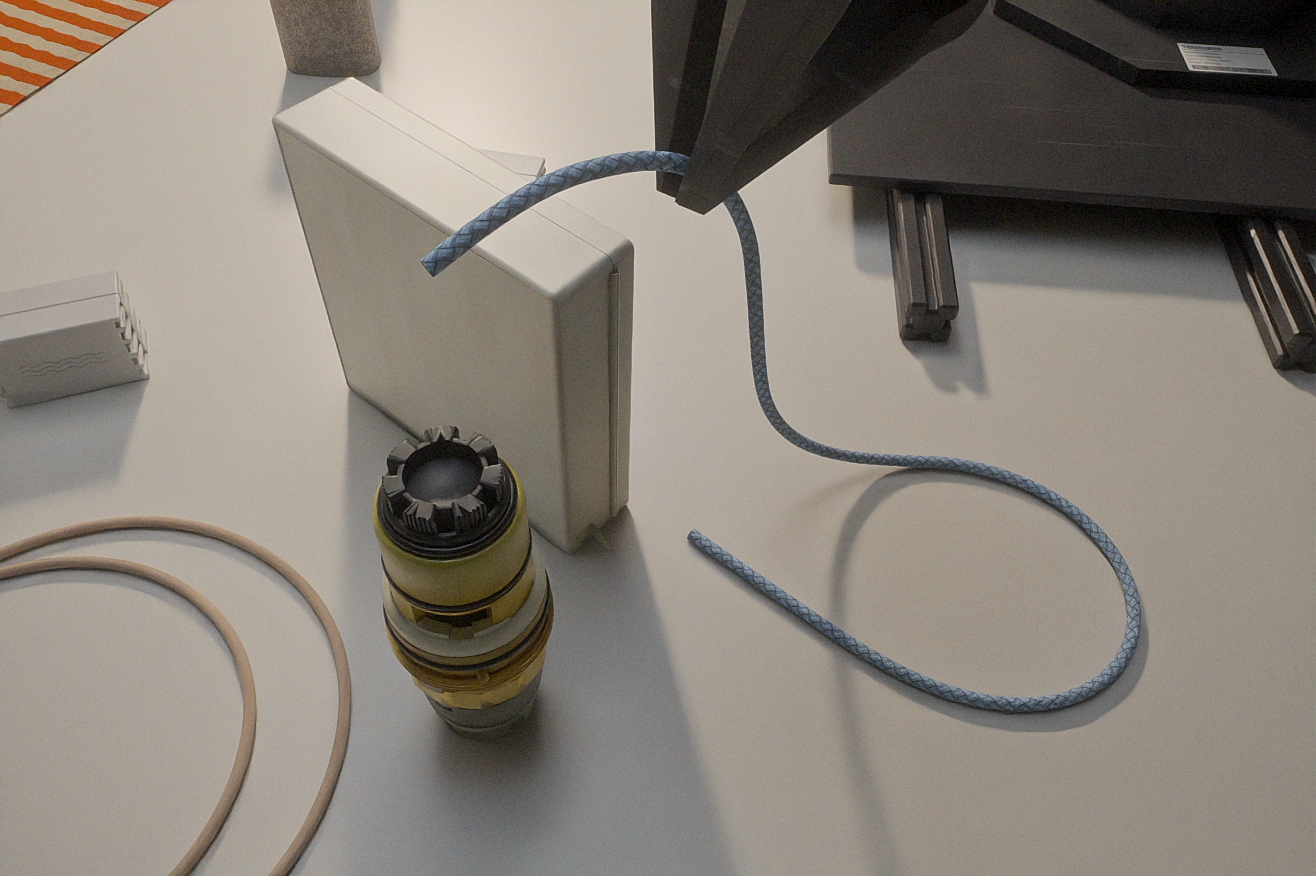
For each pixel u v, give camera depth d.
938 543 0.367
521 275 0.272
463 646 0.258
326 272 0.353
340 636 0.335
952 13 0.221
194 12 0.574
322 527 0.364
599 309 0.285
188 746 0.313
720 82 0.220
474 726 0.300
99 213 0.465
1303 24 0.531
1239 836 0.305
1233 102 0.501
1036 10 0.532
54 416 0.391
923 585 0.356
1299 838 0.305
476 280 0.288
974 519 0.374
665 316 0.435
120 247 0.452
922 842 0.301
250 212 0.469
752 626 0.344
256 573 0.351
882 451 0.393
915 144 0.471
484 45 0.561
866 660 0.335
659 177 0.239
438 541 0.233
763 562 0.360
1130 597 0.351
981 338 0.432
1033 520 0.375
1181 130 0.485
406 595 0.250
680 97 0.230
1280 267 0.435
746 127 0.221
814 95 0.226
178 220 0.464
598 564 0.357
